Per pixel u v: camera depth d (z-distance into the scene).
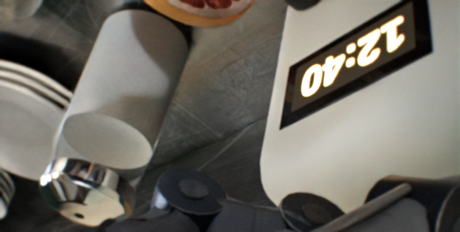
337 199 0.185
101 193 0.276
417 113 0.153
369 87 0.171
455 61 0.146
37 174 0.491
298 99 0.199
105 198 0.279
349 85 0.179
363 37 0.186
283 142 0.196
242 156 0.405
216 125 0.432
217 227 0.104
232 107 0.410
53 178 0.277
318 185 0.184
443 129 0.149
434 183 0.089
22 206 0.650
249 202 0.368
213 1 0.288
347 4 0.208
